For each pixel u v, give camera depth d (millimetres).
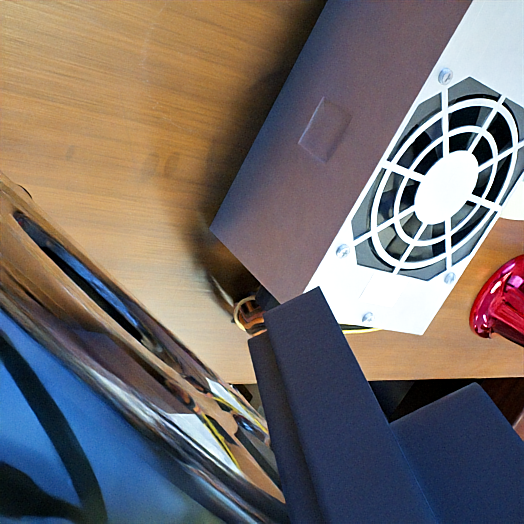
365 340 450
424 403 1115
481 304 489
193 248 341
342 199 286
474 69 277
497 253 476
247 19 293
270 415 51
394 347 471
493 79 285
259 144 324
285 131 313
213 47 292
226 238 329
